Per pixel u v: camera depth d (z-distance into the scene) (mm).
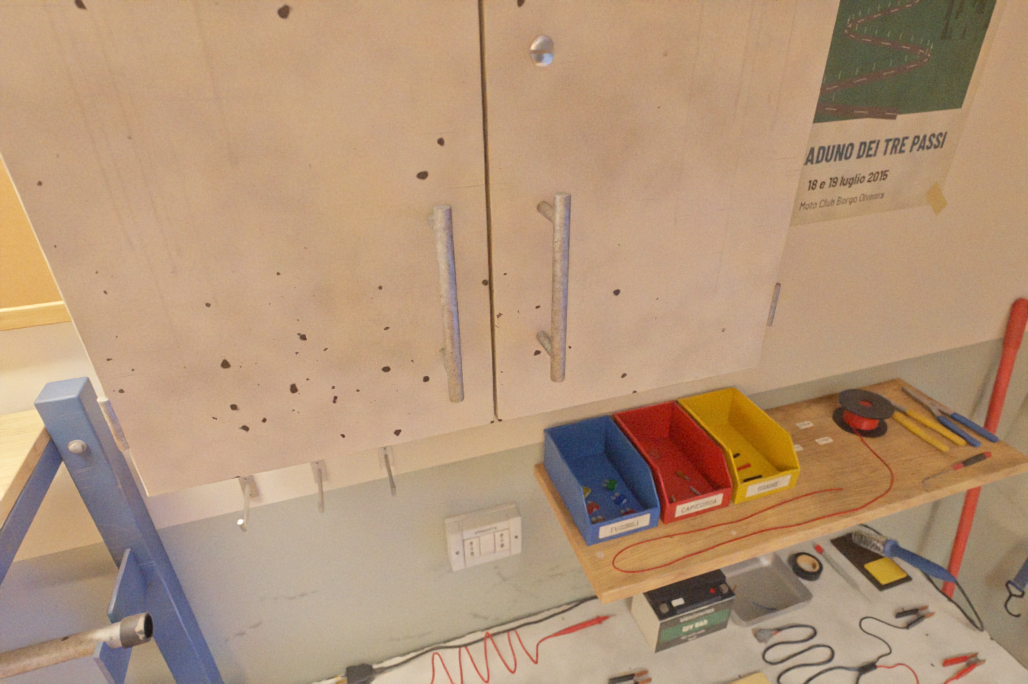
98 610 798
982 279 1070
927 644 1041
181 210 366
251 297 405
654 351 546
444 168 406
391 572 941
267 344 425
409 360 468
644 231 481
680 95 436
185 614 789
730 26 423
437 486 887
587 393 544
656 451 944
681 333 547
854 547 1214
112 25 314
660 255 498
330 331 435
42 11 303
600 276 488
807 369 1033
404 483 864
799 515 829
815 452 943
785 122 476
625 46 406
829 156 826
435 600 1006
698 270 518
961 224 984
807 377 1043
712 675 997
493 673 1004
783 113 471
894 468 909
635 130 438
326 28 346
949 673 995
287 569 870
